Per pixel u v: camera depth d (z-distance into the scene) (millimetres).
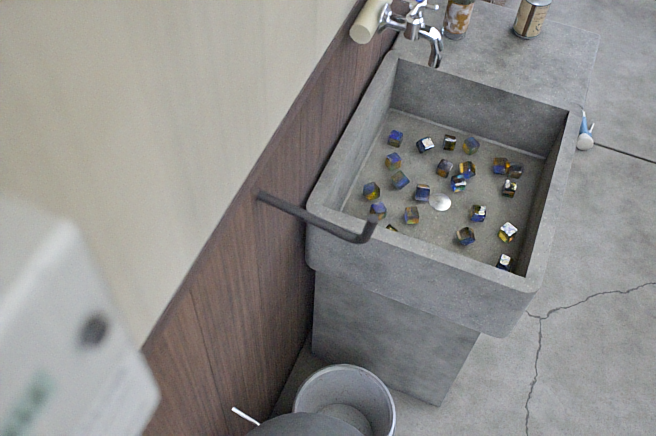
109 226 599
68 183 514
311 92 1074
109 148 554
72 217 536
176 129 661
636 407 1837
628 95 2568
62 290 294
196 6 613
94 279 319
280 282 1336
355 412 1790
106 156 554
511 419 1802
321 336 1747
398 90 1581
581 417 1814
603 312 2007
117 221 610
